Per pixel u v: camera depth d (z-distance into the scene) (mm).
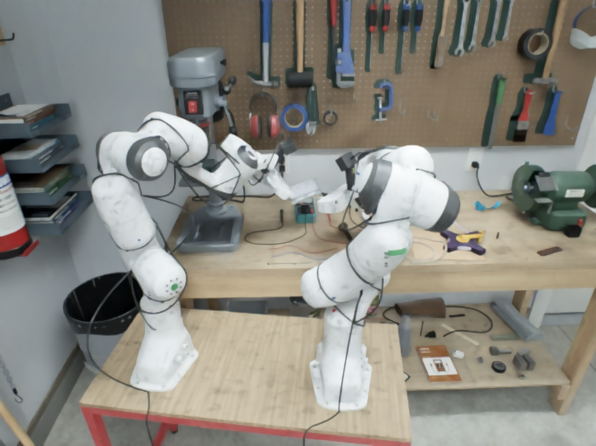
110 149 991
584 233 1602
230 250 1513
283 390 1195
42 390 1834
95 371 1859
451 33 1648
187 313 1498
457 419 1895
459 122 1819
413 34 1647
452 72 1719
